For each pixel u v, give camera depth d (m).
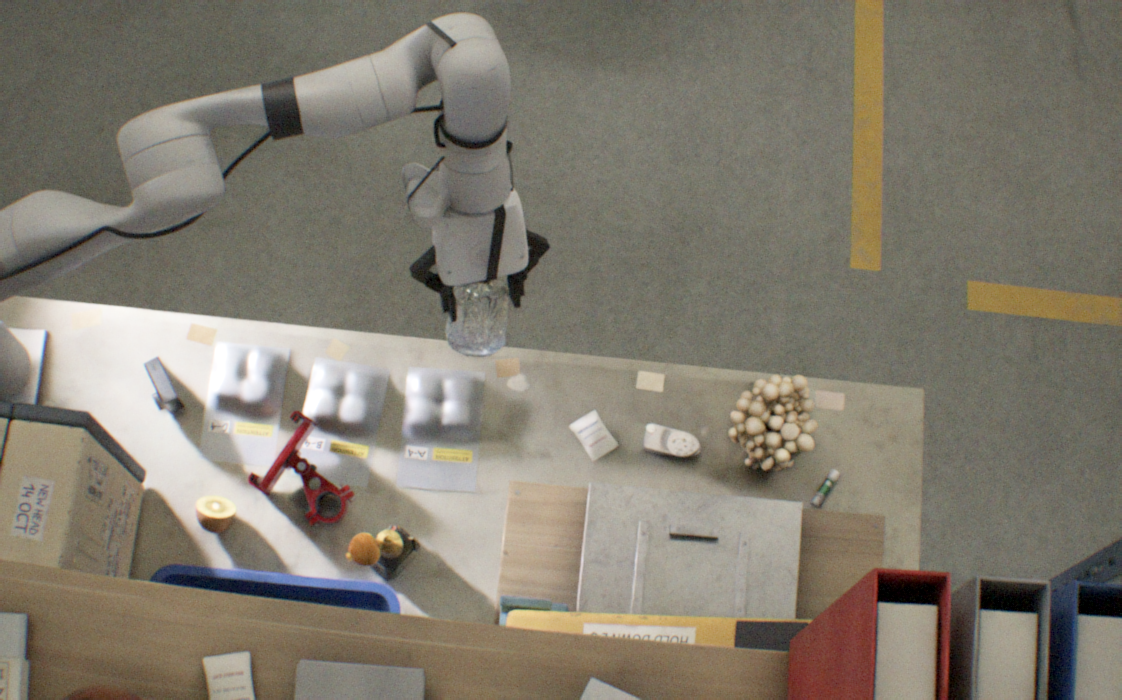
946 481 2.629
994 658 0.876
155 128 1.361
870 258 2.775
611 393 1.877
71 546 1.535
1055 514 2.613
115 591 1.172
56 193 1.461
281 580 1.749
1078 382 2.704
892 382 2.691
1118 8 3.005
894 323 2.732
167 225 1.414
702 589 1.712
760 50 2.925
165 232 1.419
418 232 2.760
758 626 1.540
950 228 2.804
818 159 2.844
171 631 1.163
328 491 1.786
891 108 2.891
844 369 2.697
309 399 1.857
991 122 2.890
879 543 1.809
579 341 2.697
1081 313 2.753
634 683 1.164
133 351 1.873
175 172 1.361
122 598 1.171
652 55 2.911
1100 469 2.646
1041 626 0.883
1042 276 2.777
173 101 2.841
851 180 2.831
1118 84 2.937
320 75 1.398
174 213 1.380
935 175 2.843
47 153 2.794
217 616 1.169
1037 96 2.917
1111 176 2.860
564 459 1.845
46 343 1.870
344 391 1.850
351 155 2.811
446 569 1.792
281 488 1.819
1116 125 2.902
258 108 1.389
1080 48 2.963
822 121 2.874
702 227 2.785
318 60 2.882
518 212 1.567
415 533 1.806
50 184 2.770
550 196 2.795
